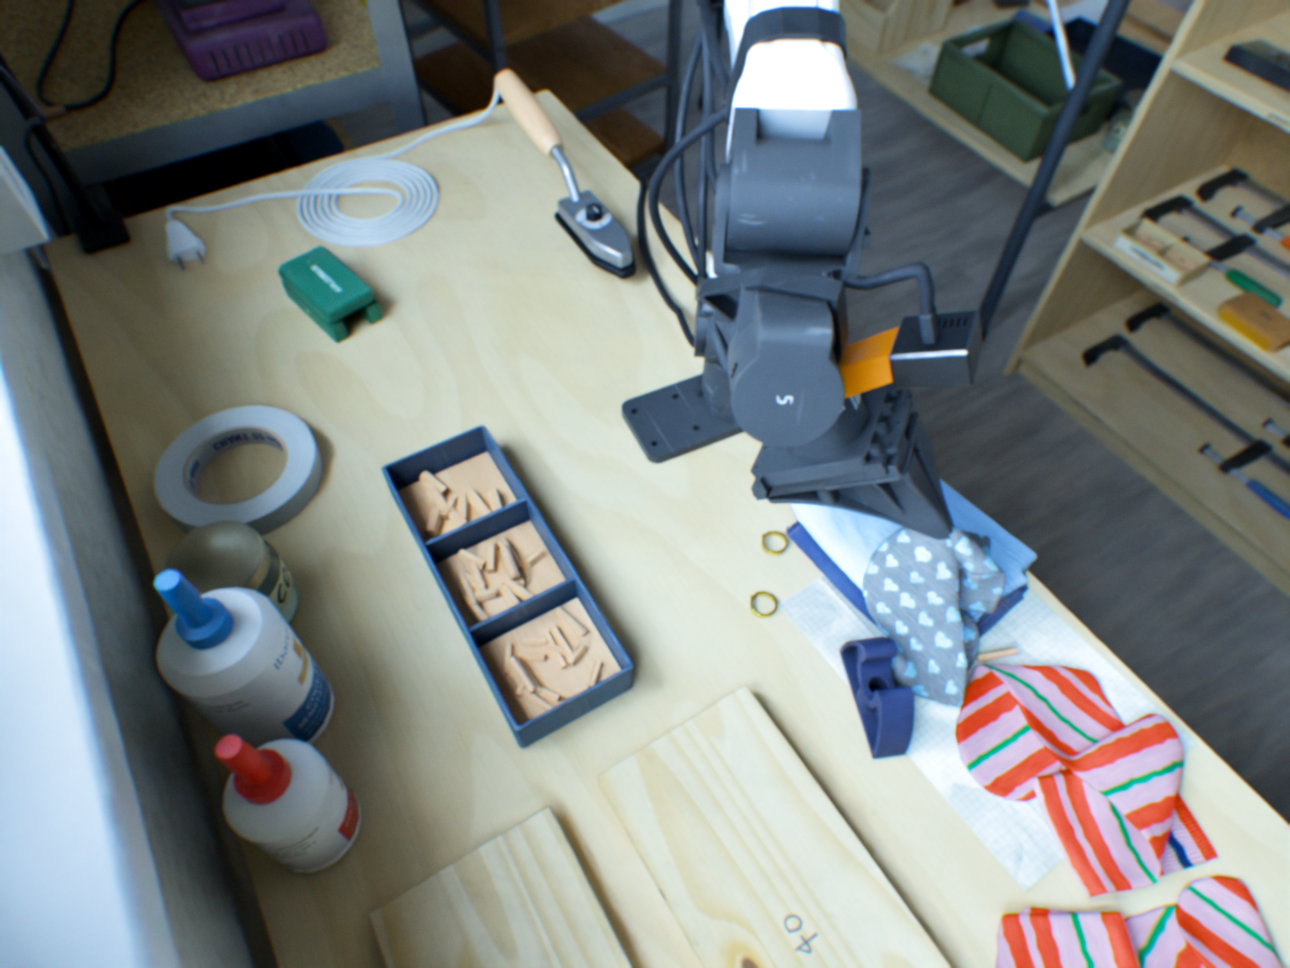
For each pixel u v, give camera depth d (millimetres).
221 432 727
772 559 681
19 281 793
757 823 547
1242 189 1642
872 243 2142
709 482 725
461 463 728
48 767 366
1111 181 1495
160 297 854
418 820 565
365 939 525
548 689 607
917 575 588
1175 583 1584
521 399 779
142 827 374
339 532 695
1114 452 1760
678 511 707
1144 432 1693
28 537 432
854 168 446
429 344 819
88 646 413
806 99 458
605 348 816
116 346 814
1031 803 573
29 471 459
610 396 781
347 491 718
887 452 513
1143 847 554
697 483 724
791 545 689
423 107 2260
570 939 509
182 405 772
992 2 2172
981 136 1841
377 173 968
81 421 757
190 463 711
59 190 930
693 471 732
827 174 445
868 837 560
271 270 878
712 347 653
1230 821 568
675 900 521
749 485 723
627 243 843
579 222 860
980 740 595
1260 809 573
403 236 908
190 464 711
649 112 2477
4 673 391
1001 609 646
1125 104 1734
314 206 933
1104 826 561
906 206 2227
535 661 619
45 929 331
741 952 505
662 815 550
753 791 558
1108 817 564
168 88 978
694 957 520
